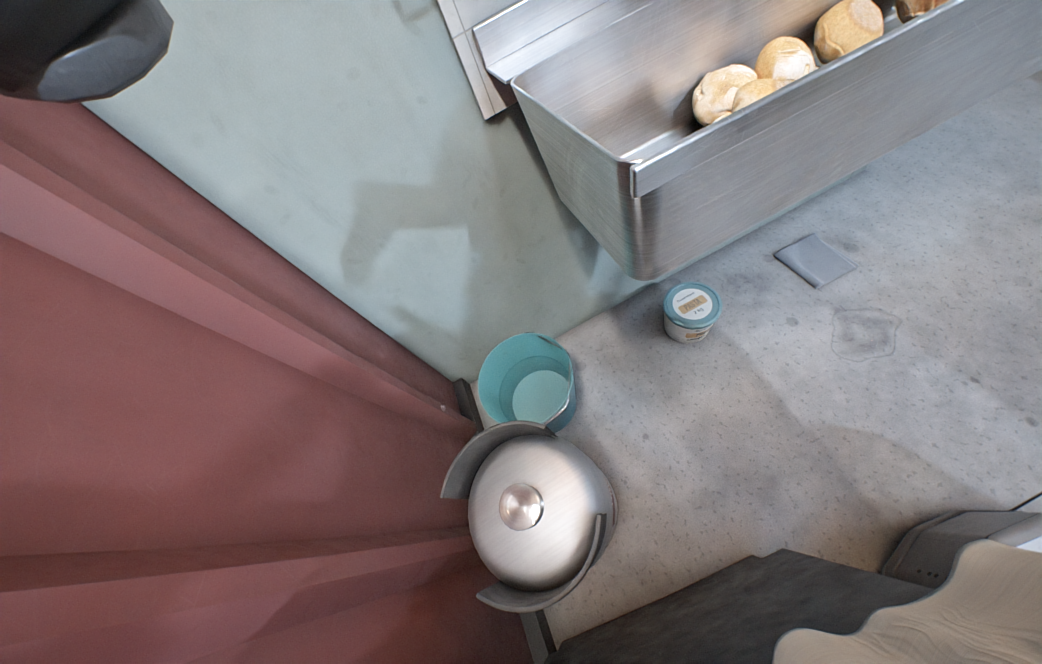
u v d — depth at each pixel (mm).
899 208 947
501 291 862
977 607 157
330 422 486
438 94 463
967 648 132
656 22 390
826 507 678
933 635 149
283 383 436
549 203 697
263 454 357
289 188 482
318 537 369
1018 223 801
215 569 232
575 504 428
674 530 762
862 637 184
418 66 427
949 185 924
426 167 542
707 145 222
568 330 1149
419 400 738
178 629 201
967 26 225
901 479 652
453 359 1024
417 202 585
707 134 215
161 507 245
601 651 542
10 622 137
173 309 331
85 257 265
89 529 200
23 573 155
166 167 399
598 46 392
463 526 705
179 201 401
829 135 278
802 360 844
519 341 938
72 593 160
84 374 236
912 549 536
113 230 274
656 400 933
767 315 937
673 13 388
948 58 250
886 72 235
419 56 418
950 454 640
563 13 420
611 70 418
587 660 530
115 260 282
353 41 380
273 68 370
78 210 252
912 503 627
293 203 502
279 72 375
